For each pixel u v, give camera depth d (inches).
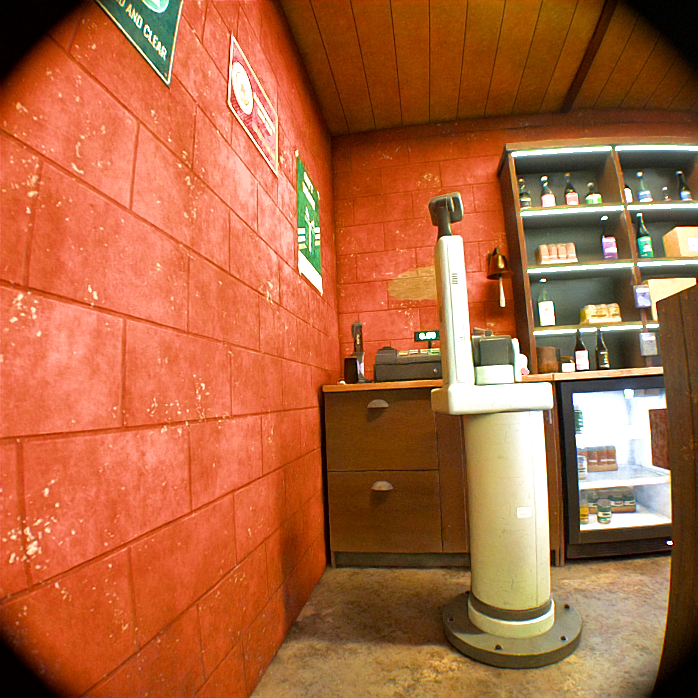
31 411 19.10
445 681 41.05
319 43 76.27
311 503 68.91
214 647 34.09
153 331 29.97
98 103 24.02
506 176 91.81
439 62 82.43
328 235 97.37
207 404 37.24
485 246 98.43
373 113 99.56
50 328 20.63
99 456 23.66
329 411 77.37
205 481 35.89
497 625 46.54
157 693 25.42
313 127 87.73
